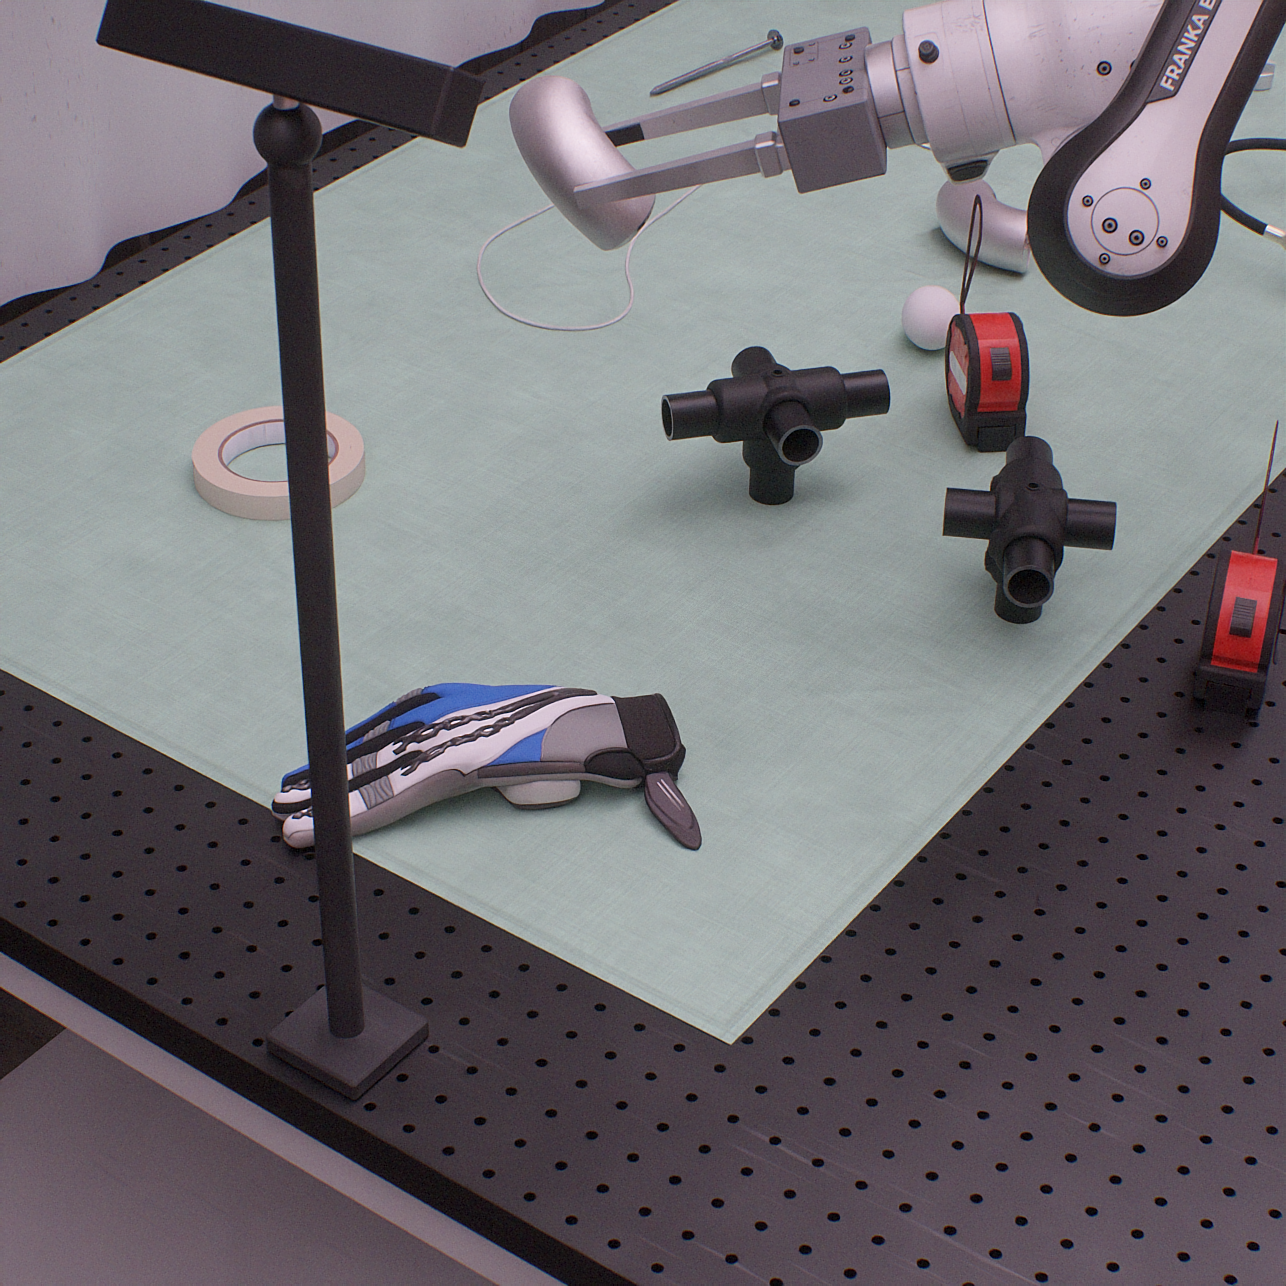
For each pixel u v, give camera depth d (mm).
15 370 1859
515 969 1363
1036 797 1487
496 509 1720
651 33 2381
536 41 3042
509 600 1635
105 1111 2120
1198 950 1383
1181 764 1514
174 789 1481
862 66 1430
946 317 1875
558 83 1482
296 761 1499
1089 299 1347
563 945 1377
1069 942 1387
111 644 1589
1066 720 1546
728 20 2411
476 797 1476
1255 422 1832
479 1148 1259
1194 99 1310
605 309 1946
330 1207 2042
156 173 2017
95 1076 2152
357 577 1652
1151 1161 1258
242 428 1762
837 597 1644
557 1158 1254
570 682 1566
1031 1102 1290
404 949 1373
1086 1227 1223
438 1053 1311
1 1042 2514
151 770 1494
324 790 1207
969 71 1392
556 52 2343
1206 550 1697
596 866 1430
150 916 1390
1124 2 1374
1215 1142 1269
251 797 1472
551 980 1356
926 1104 1288
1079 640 1611
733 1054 1315
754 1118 1279
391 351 1889
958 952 1379
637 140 1512
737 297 1965
